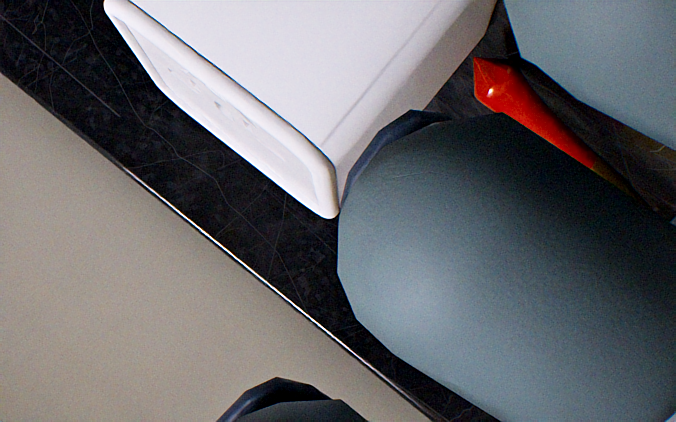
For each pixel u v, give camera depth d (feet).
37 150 1.768
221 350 1.714
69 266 1.753
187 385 1.719
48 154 1.766
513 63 0.880
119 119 1.689
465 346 0.351
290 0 0.673
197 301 1.722
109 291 1.742
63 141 1.763
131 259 1.740
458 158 0.350
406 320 0.356
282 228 1.647
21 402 1.754
